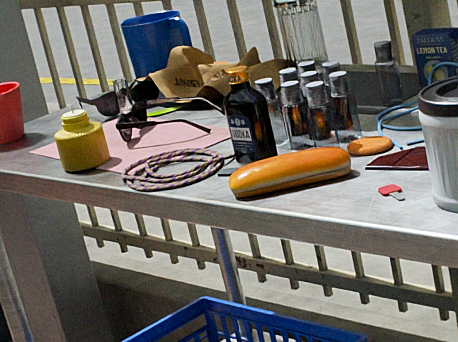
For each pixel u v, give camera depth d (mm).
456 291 2141
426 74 1678
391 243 1238
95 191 1635
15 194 2686
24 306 2884
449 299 2185
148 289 2870
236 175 1432
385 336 2346
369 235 1258
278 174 1416
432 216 1236
